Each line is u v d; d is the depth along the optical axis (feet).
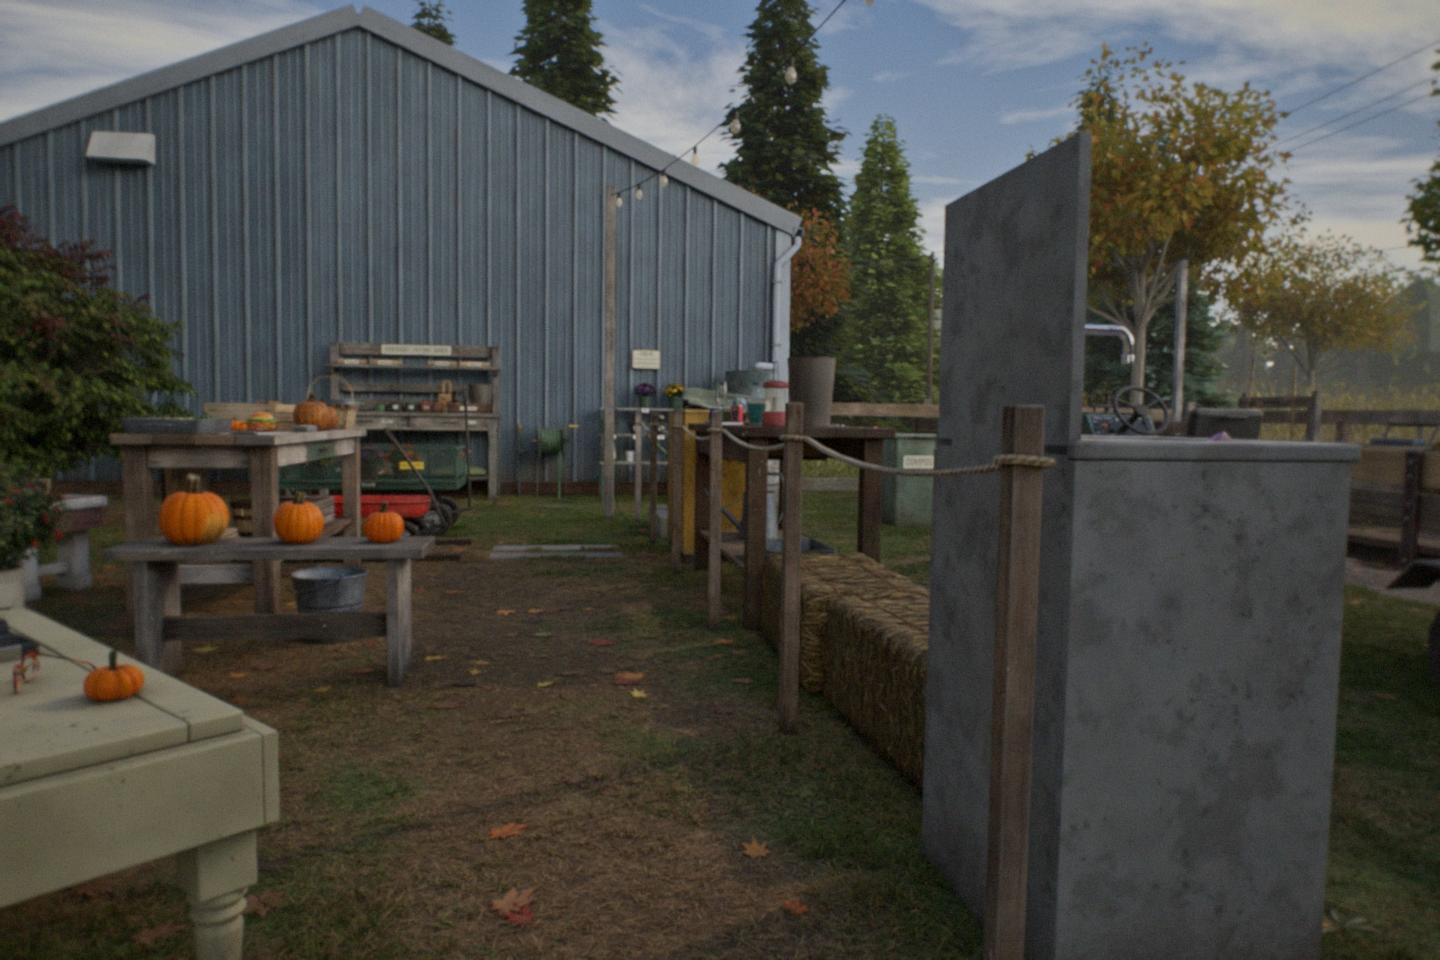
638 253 34.282
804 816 6.973
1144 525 4.650
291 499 15.228
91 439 23.651
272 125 31.923
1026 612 4.389
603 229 33.925
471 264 33.311
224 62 31.326
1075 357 4.599
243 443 12.104
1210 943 4.878
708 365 34.983
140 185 31.357
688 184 34.240
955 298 5.957
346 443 16.813
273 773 4.762
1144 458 4.629
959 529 5.890
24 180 30.759
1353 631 13.611
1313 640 4.859
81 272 23.860
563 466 34.343
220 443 12.064
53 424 22.138
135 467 12.080
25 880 3.961
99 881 5.838
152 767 4.325
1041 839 4.868
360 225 32.605
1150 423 19.635
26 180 30.769
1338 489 4.823
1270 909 4.926
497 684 10.324
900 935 5.368
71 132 30.884
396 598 10.152
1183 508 4.680
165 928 5.314
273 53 31.593
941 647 6.161
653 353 34.422
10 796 3.908
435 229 33.043
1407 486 10.647
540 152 33.465
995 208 5.409
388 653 10.176
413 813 6.955
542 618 13.682
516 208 33.420
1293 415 31.335
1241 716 4.816
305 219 32.303
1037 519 4.367
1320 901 4.976
